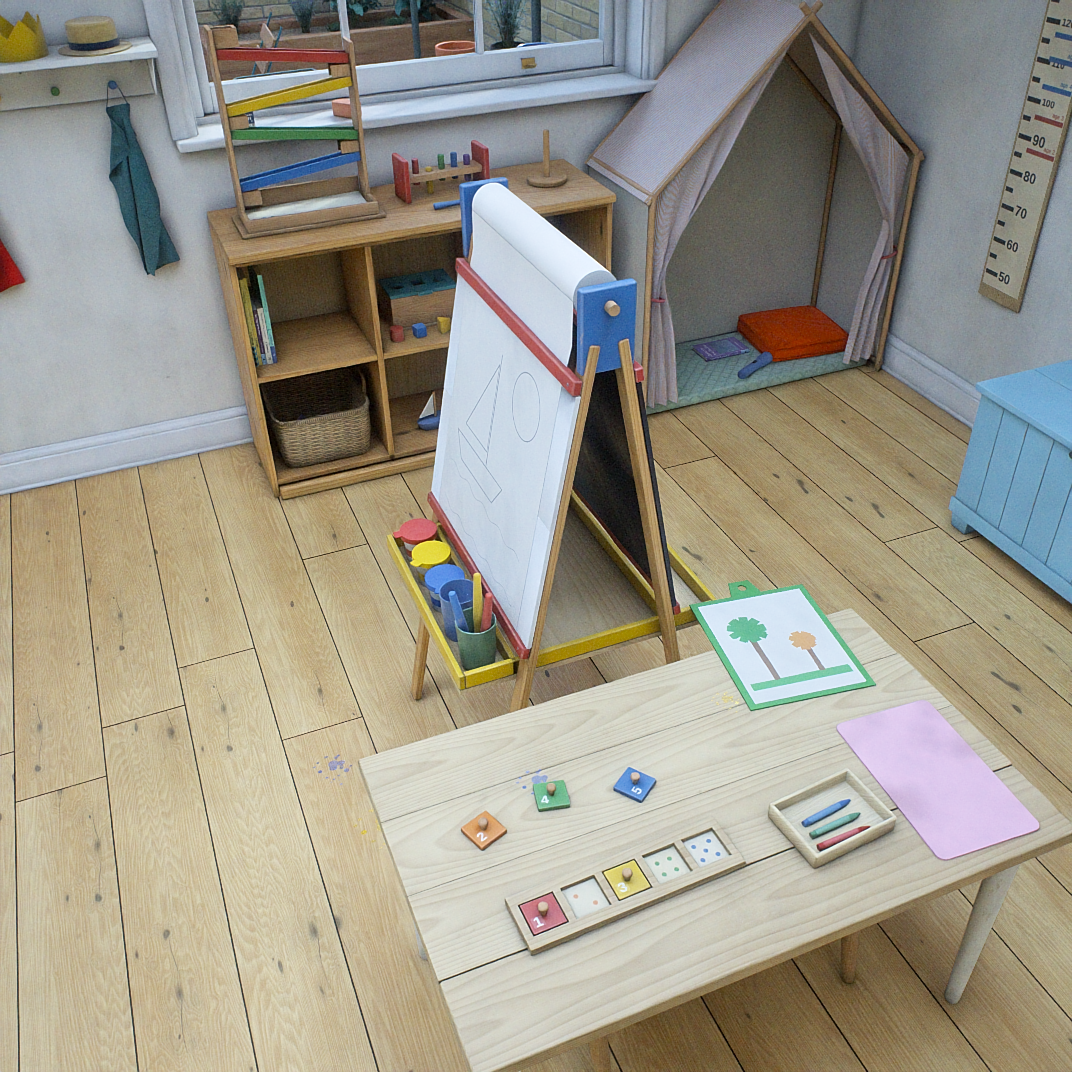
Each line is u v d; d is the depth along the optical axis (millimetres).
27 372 3127
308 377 3389
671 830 1580
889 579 2840
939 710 1764
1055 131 2894
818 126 3661
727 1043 1831
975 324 3362
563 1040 1325
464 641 1872
